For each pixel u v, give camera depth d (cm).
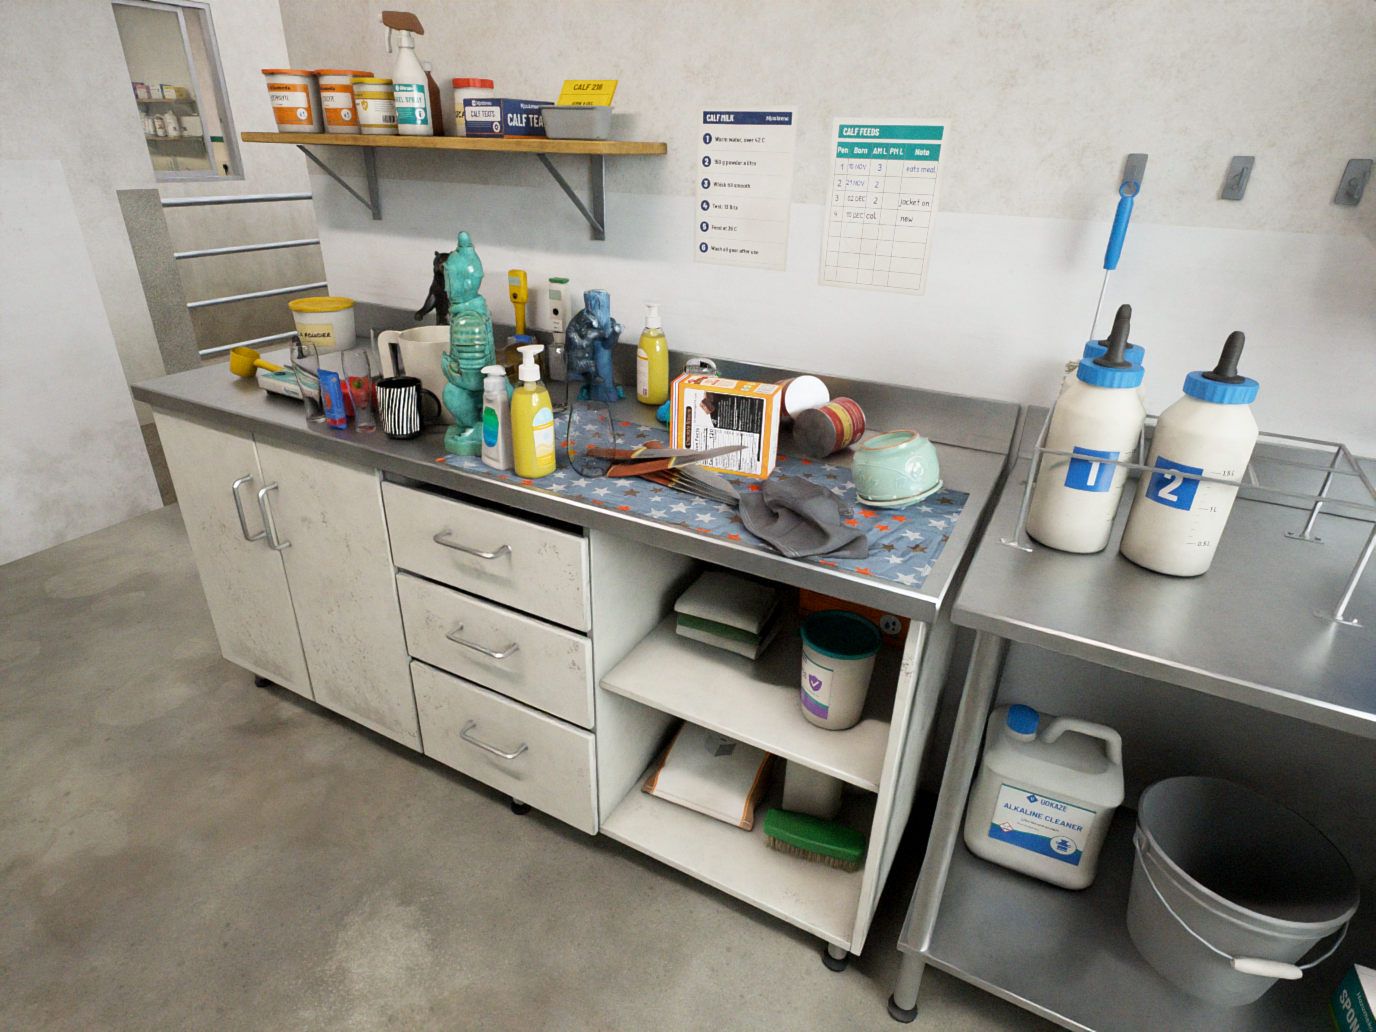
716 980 144.0
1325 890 120.5
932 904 124.9
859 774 124.1
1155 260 126.0
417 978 143.1
